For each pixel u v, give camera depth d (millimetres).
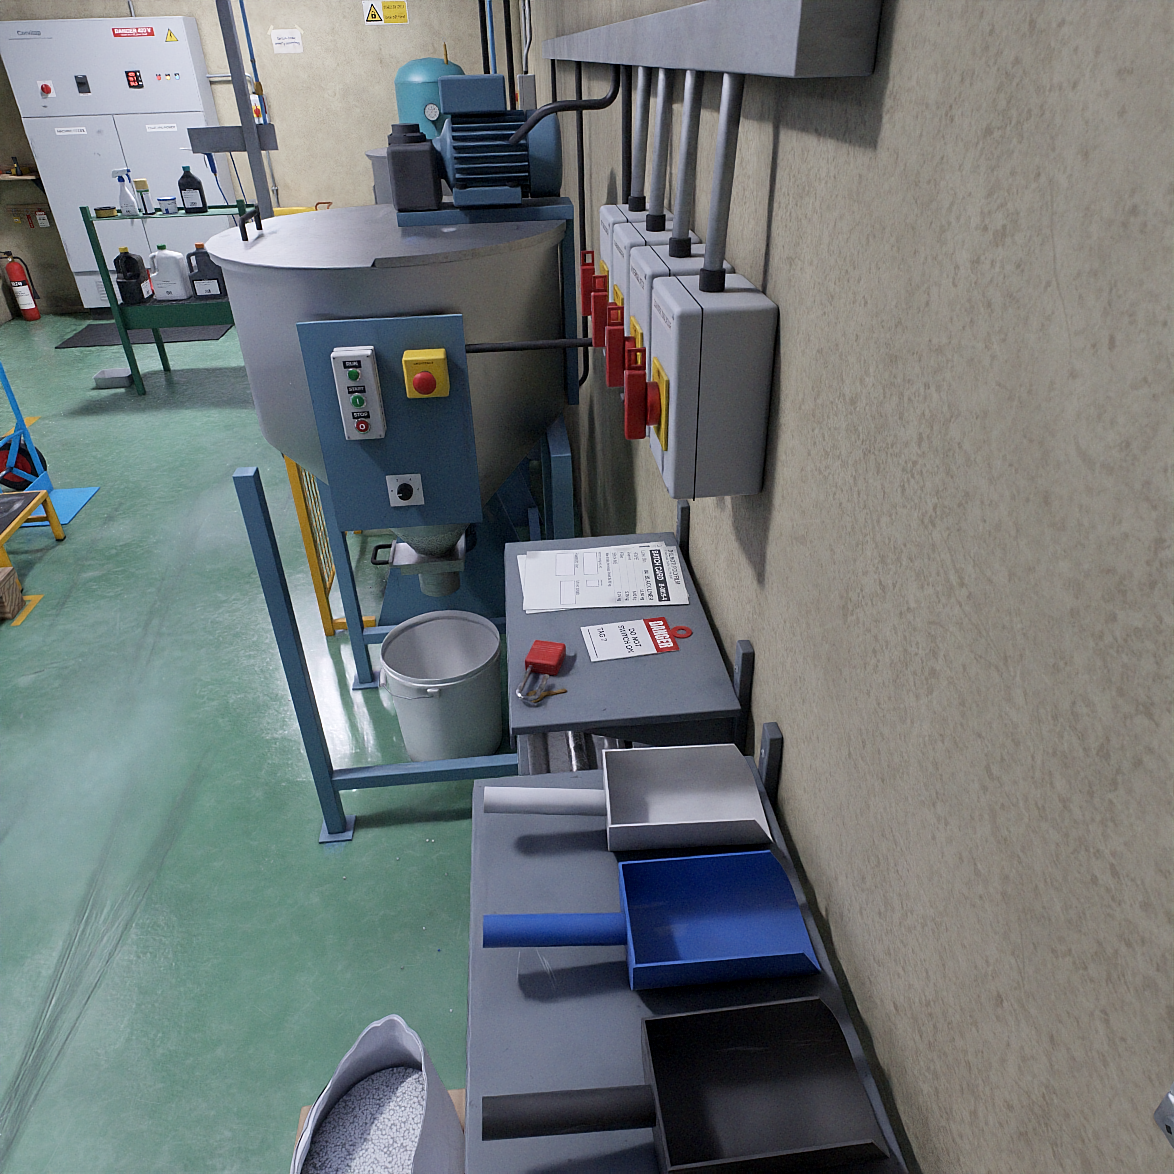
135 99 5758
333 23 5890
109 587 3163
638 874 704
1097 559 347
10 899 1987
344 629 2889
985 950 460
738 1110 581
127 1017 1733
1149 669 322
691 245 953
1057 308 361
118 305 4741
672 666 973
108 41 5577
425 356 1447
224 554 3352
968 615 453
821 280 628
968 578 450
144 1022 1723
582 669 973
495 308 1540
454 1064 1634
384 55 6015
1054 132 354
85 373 5379
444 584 2086
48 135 5804
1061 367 361
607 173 1810
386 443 1569
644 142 1121
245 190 6377
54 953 1862
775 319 733
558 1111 538
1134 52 307
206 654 2789
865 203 543
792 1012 598
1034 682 397
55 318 6579
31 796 2266
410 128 1588
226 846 2104
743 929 699
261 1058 1654
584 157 2260
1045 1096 413
